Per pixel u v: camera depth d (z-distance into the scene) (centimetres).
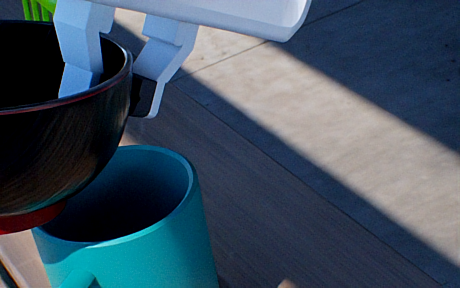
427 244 171.7
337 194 187.7
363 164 194.4
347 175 192.2
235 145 68.7
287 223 60.6
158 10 43.8
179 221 46.7
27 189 39.7
